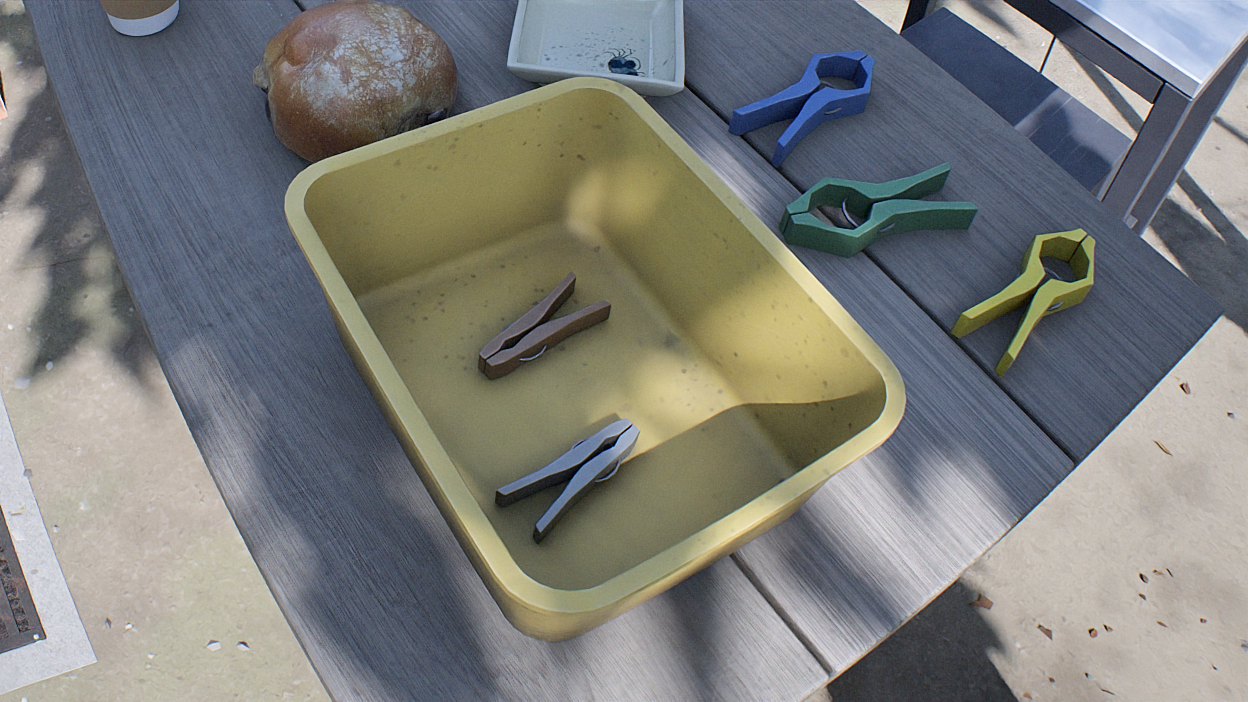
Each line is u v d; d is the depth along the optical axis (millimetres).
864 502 365
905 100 560
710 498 369
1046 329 426
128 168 516
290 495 375
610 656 321
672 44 568
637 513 366
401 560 354
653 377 417
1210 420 941
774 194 504
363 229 428
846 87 569
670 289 434
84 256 1170
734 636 324
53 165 1288
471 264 465
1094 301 437
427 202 437
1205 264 1124
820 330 351
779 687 305
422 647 325
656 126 425
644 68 573
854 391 338
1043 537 852
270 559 352
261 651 802
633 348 429
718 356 411
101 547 875
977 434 385
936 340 427
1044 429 385
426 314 444
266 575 348
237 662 792
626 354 426
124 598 834
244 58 586
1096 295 440
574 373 419
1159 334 417
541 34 595
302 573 348
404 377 418
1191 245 1152
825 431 355
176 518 909
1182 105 575
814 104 534
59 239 1189
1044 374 406
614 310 445
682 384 413
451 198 443
